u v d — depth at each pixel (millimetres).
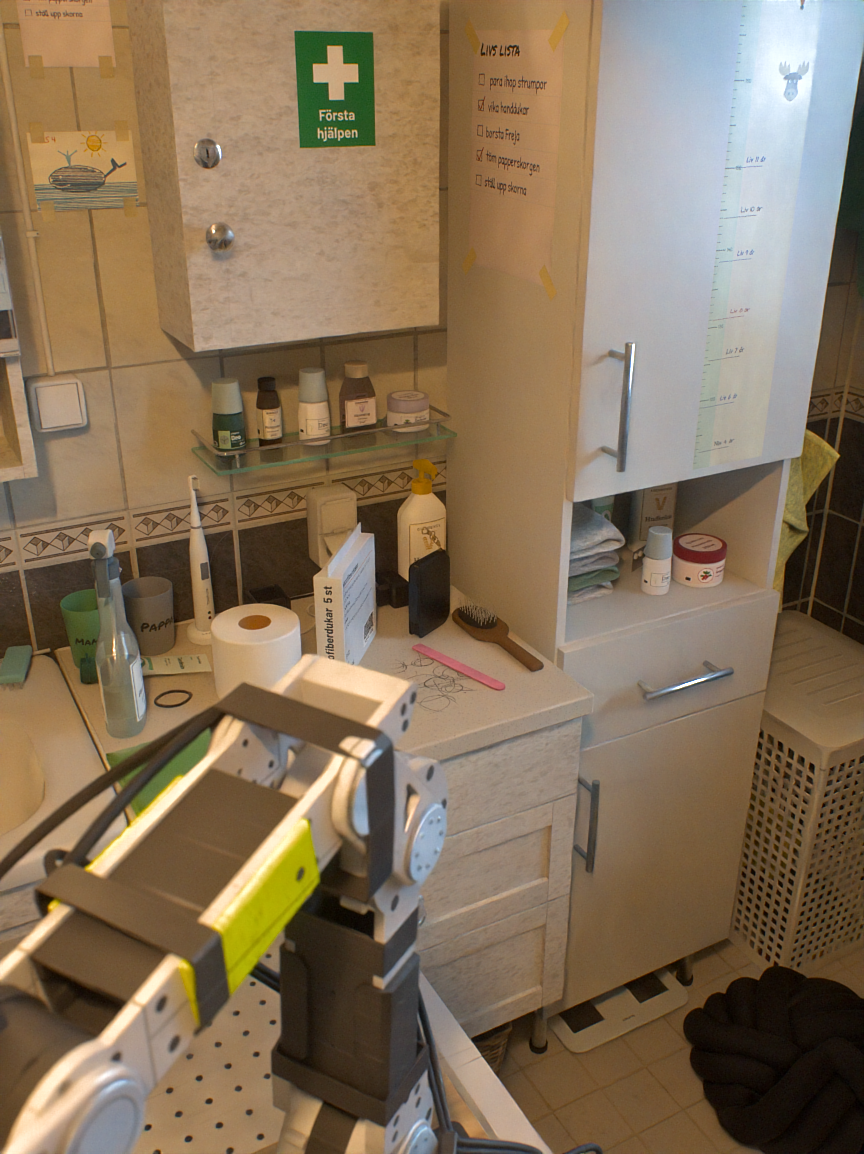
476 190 1500
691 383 1467
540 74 1319
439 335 1656
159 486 1534
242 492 1599
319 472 1646
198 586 1535
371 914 614
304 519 1665
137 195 1373
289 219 1316
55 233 1346
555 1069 1926
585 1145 826
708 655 1695
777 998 1901
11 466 1283
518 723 1390
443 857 1443
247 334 1345
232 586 1649
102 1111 362
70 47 1276
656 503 1819
